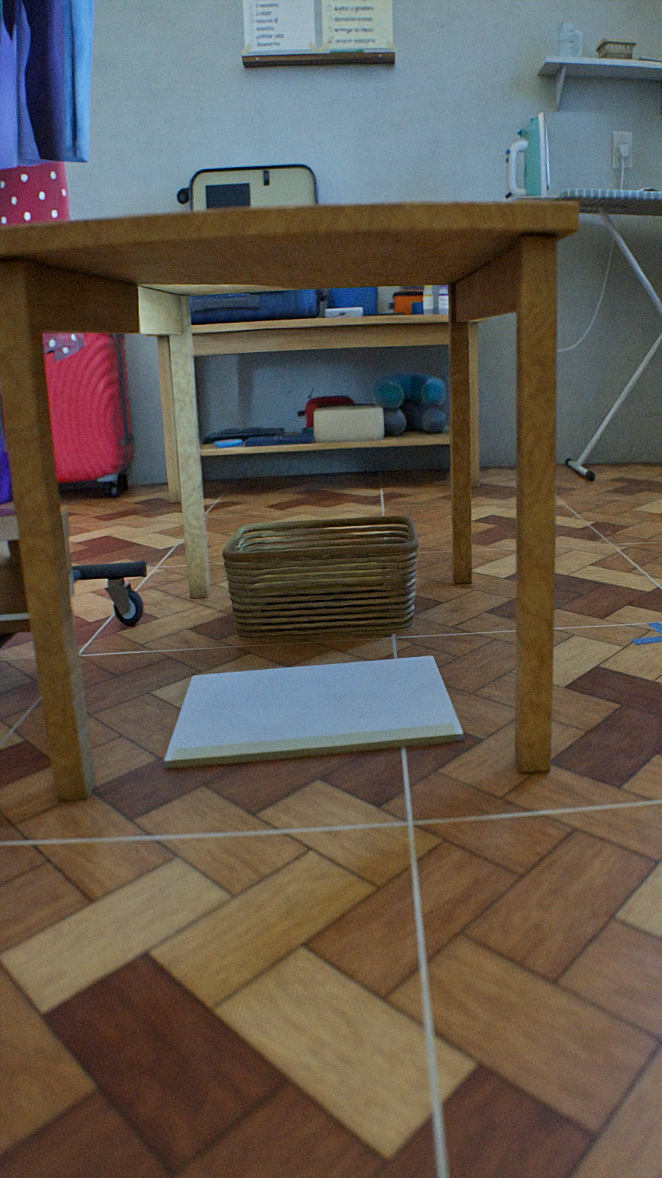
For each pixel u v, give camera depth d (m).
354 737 1.073
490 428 3.283
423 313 2.767
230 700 1.191
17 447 0.838
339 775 1.001
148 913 0.754
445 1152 0.519
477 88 2.951
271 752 1.040
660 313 2.954
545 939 0.716
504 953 0.701
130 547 2.168
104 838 0.872
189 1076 0.577
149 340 3.064
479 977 0.674
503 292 1.038
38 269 0.855
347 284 1.540
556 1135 0.529
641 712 1.145
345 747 1.055
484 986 0.664
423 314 2.768
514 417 3.281
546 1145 0.522
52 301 0.897
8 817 0.909
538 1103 0.554
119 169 2.895
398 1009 0.642
